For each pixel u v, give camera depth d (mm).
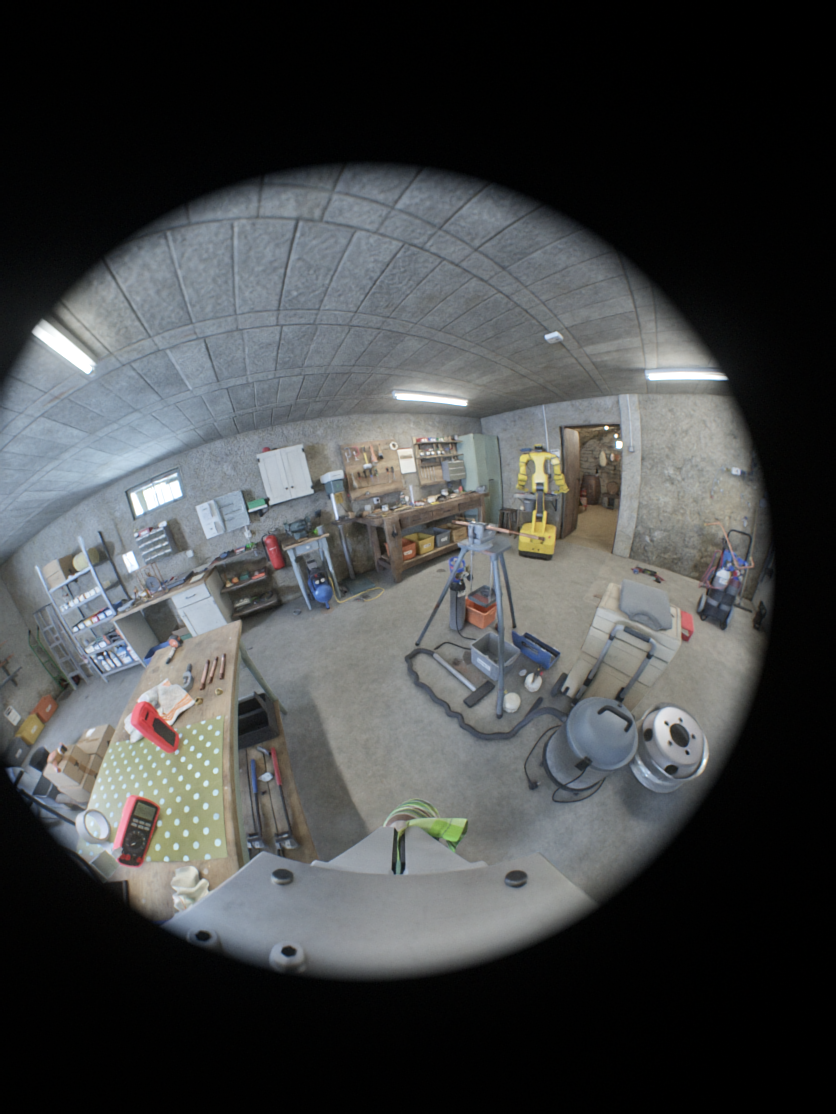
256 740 943
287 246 235
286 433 2293
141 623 1965
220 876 129
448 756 886
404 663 1598
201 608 1954
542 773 619
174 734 420
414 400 2279
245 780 745
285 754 896
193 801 269
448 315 711
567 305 382
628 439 1363
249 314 519
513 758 754
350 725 1193
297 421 2294
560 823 370
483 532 986
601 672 689
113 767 276
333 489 2370
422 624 1979
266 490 2207
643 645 482
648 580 1381
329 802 757
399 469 3011
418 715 1170
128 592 1909
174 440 1463
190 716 520
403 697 1319
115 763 292
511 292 438
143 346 385
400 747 1002
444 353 1159
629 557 1866
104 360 302
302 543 2317
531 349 924
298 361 1052
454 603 1694
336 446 2598
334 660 1776
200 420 1357
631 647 539
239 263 245
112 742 359
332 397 1827
